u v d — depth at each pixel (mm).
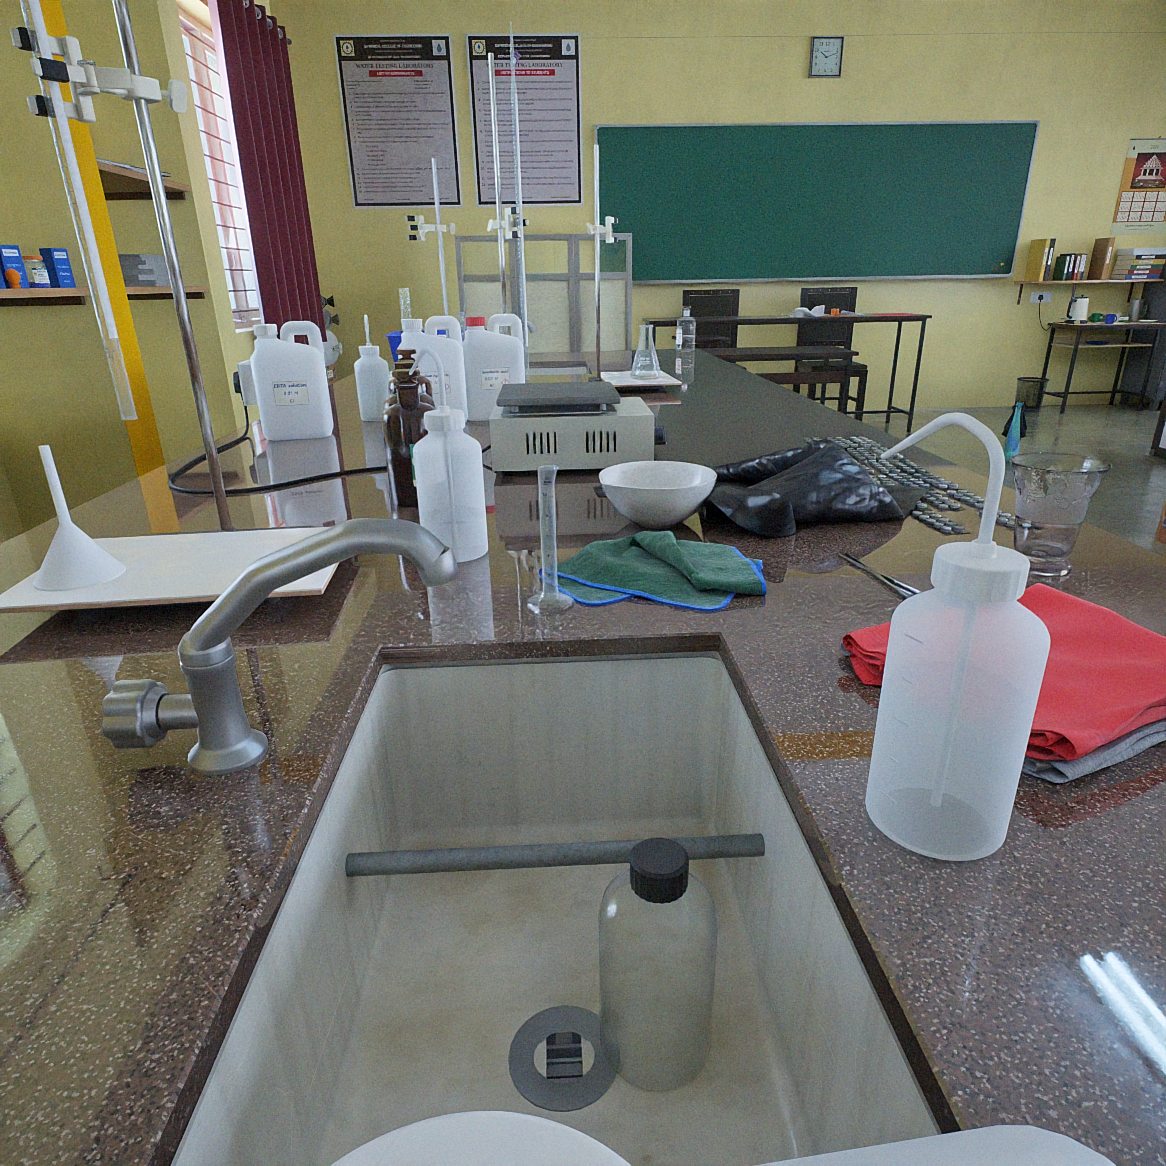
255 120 4518
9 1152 281
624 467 1030
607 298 5578
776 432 1552
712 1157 478
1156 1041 314
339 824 541
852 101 6308
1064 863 409
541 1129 69
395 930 645
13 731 548
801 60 6182
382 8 5911
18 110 2805
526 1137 69
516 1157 67
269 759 511
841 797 464
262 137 4571
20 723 558
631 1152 483
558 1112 507
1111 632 629
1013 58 6253
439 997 588
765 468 1084
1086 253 6846
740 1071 528
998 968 348
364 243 6516
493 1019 571
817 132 6364
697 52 6125
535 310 5584
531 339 5657
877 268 6786
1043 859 412
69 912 388
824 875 426
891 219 6642
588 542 922
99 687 607
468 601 758
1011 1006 330
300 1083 443
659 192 6470
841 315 5971
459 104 6174
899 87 6288
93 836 442
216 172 4685
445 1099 515
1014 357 7158
